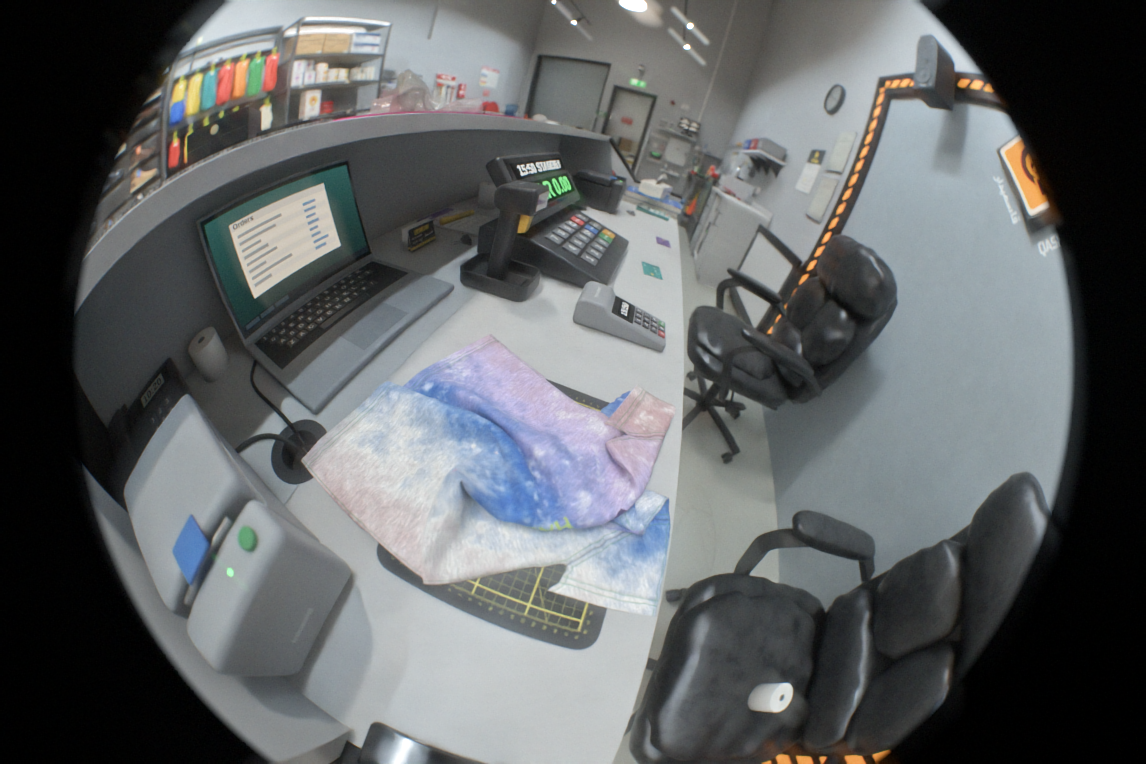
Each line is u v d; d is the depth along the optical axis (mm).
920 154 478
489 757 91
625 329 515
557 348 477
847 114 1018
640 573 251
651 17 3326
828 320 834
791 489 1125
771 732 175
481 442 318
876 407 777
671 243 1051
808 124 1602
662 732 231
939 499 355
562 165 739
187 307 200
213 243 200
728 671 309
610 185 1188
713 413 1385
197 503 73
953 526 259
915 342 627
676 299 704
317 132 177
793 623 377
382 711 99
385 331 395
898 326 730
